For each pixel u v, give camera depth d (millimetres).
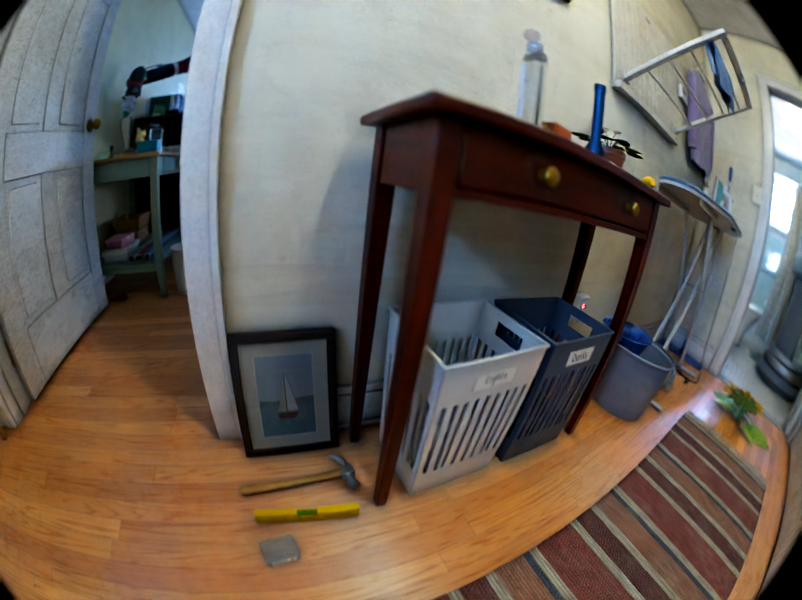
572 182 450
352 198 632
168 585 342
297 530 554
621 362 934
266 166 543
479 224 767
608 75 696
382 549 539
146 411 751
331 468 729
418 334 458
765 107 521
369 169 617
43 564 184
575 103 706
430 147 358
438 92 296
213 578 397
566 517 602
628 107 780
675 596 273
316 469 719
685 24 678
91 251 1053
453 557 527
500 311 735
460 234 760
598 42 629
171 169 1409
